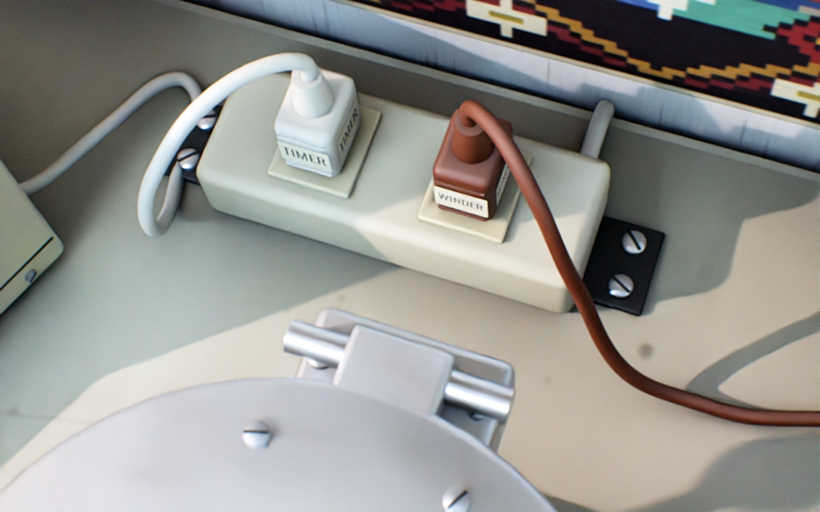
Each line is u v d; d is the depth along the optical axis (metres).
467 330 0.514
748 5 0.459
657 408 0.496
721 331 0.506
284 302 0.524
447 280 0.522
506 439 0.496
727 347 0.503
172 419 0.302
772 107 0.509
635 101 0.539
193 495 0.293
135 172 0.550
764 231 0.520
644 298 0.510
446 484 0.291
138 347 0.521
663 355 0.504
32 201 0.549
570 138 0.541
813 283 0.510
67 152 0.538
